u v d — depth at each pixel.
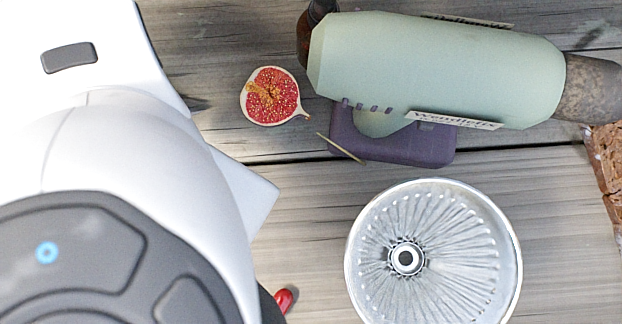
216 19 0.479
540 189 0.463
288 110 0.442
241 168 0.312
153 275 0.105
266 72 0.446
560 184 0.463
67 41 0.221
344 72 0.277
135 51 0.227
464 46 0.273
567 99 0.282
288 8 0.481
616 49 0.479
